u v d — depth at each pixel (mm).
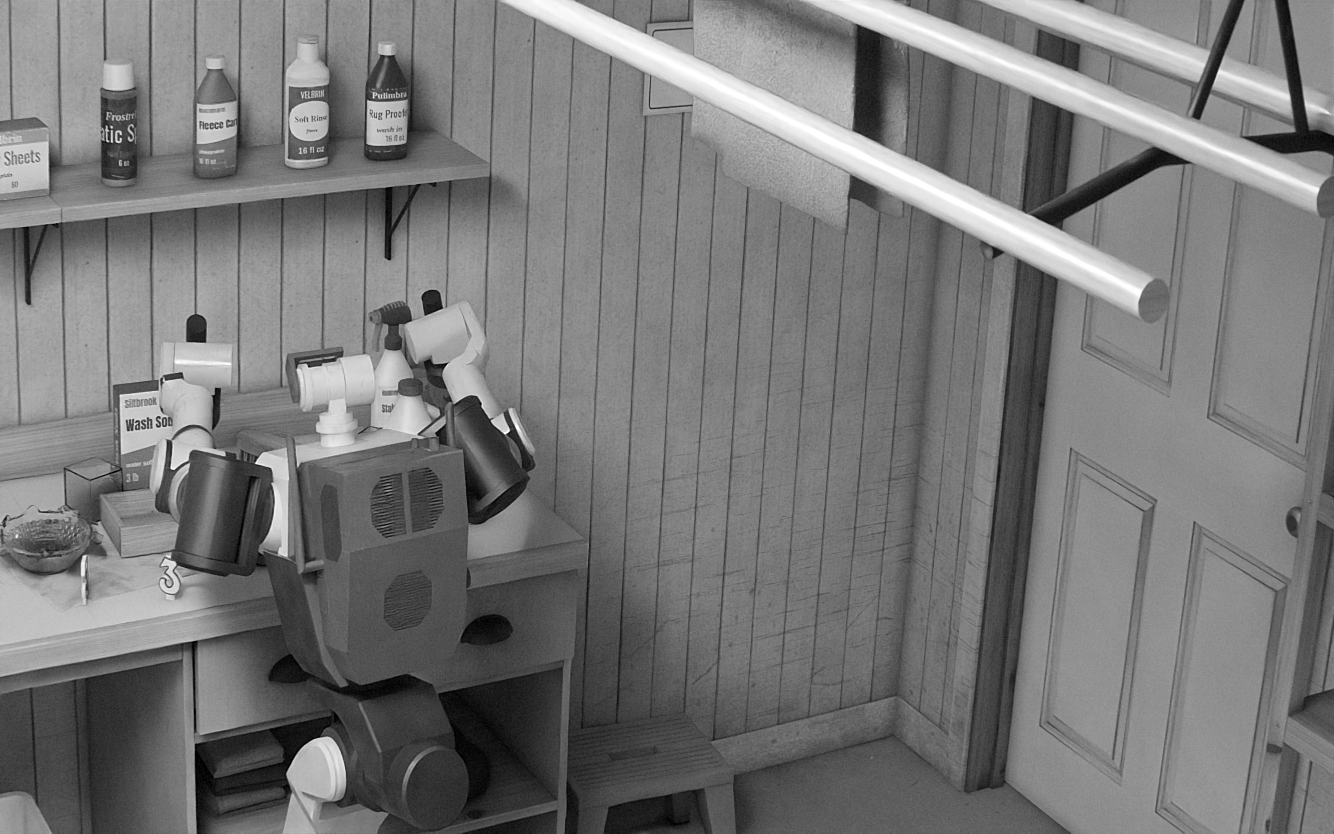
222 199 4127
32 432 4312
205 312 4447
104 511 4125
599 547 5082
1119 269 1369
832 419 5315
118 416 4267
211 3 4274
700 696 5346
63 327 4313
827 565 5429
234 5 4299
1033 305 5122
